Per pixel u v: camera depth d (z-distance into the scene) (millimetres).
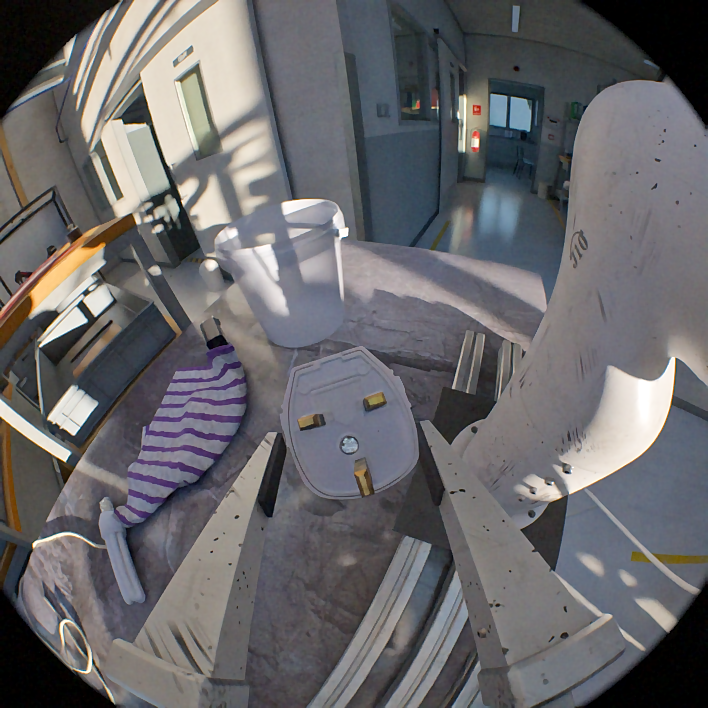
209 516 261
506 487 151
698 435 671
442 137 2113
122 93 949
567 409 87
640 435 63
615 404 66
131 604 153
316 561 225
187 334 503
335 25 538
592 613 420
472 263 557
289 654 151
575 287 71
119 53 630
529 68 1958
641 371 56
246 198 1457
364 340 429
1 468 314
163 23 483
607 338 62
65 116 1300
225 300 568
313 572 216
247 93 879
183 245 2896
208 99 946
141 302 558
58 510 236
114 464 308
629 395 61
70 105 1123
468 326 424
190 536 242
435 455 78
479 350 349
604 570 528
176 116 1088
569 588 544
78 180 2361
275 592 201
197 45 640
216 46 650
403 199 1729
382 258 603
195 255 2961
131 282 2892
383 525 245
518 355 334
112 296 781
